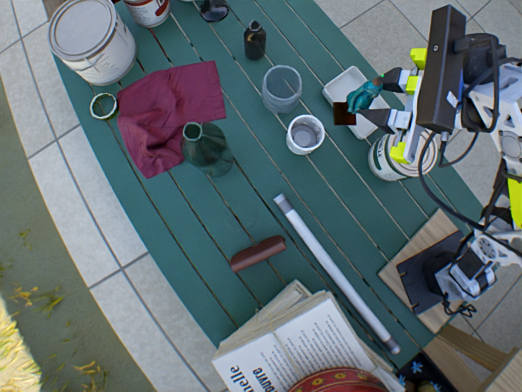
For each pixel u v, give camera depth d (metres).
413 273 0.602
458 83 0.289
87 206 0.747
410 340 0.555
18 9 0.970
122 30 0.693
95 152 0.685
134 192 0.658
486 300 1.168
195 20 0.838
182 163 0.693
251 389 0.363
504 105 0.289
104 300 0.654
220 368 0.375
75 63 0.629
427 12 1.783
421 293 0.583
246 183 0.685
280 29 0.842
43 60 0.902
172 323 0.649
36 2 0.985
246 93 0.768
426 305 0.572
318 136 0.700
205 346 0.632
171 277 0.592
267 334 0.403
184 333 0.642
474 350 0.566
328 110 0.763
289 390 0.360
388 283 0.600
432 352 0.852
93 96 0.738
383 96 0.786
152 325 0.642
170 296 0.678
